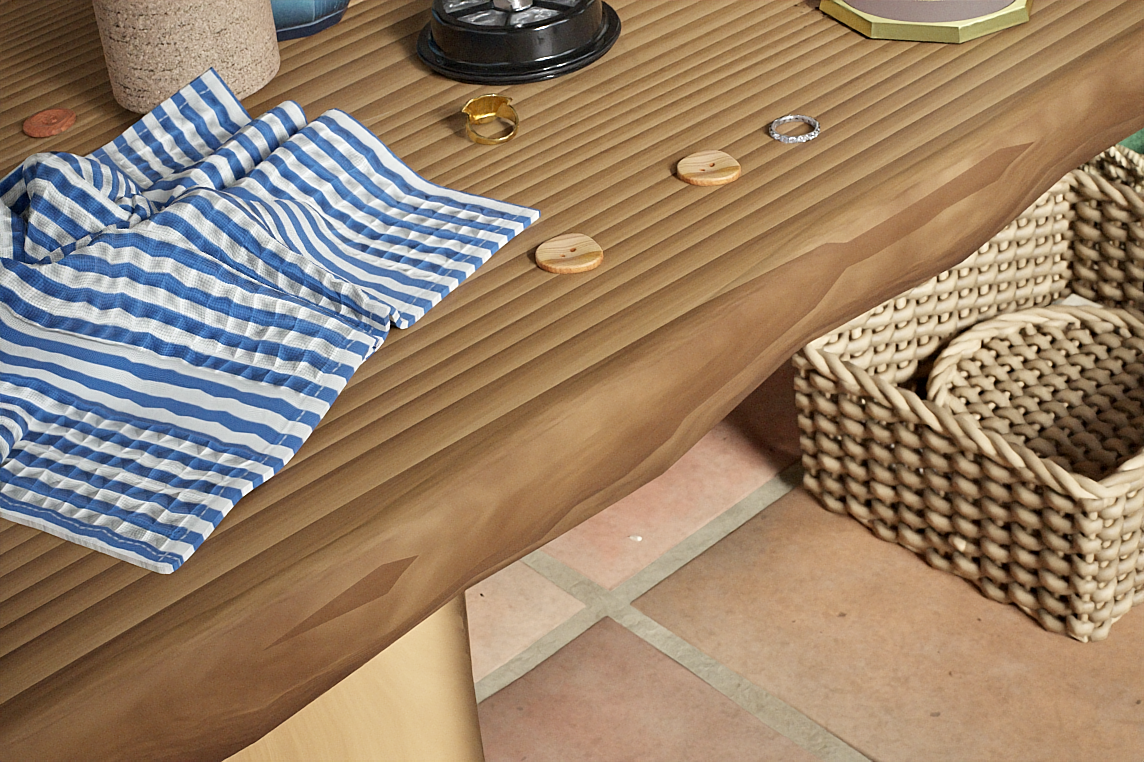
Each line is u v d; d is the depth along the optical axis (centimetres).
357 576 60.0
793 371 160.8
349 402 66.4
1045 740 123.1
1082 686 126.7
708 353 68.8
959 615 134.0
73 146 85.5
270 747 82.4
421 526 61.4
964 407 144.7
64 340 66.0
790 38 87.1
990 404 145.0
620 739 127.6
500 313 70.2
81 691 55.7
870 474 138.8
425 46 88.4
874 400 135.2
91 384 67.7
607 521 146.9
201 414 65.8
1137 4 87.1
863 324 142.7
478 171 79.3
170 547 60.2
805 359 138.7
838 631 134.0
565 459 65.5
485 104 82.1
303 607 59.0
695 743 126.6
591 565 142.8
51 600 59.0
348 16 94.2
